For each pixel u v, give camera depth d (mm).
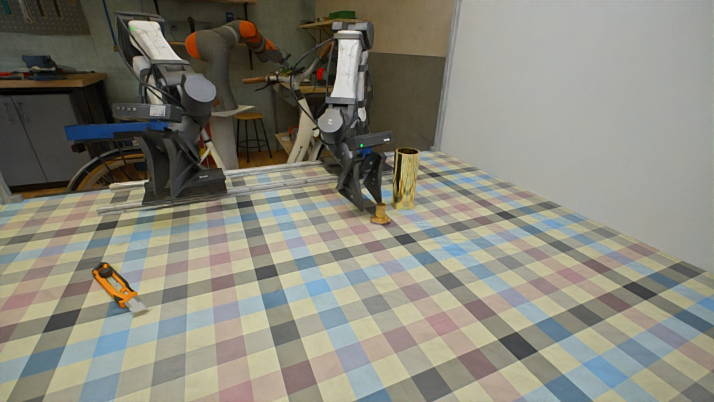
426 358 439
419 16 1811
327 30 3246
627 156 718
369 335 471
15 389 387
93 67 3026
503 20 948
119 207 775
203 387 395
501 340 469
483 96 1061
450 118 1223
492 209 849
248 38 2192
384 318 501
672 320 511
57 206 807
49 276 571
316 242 688
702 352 458
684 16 600
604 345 465
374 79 2439
